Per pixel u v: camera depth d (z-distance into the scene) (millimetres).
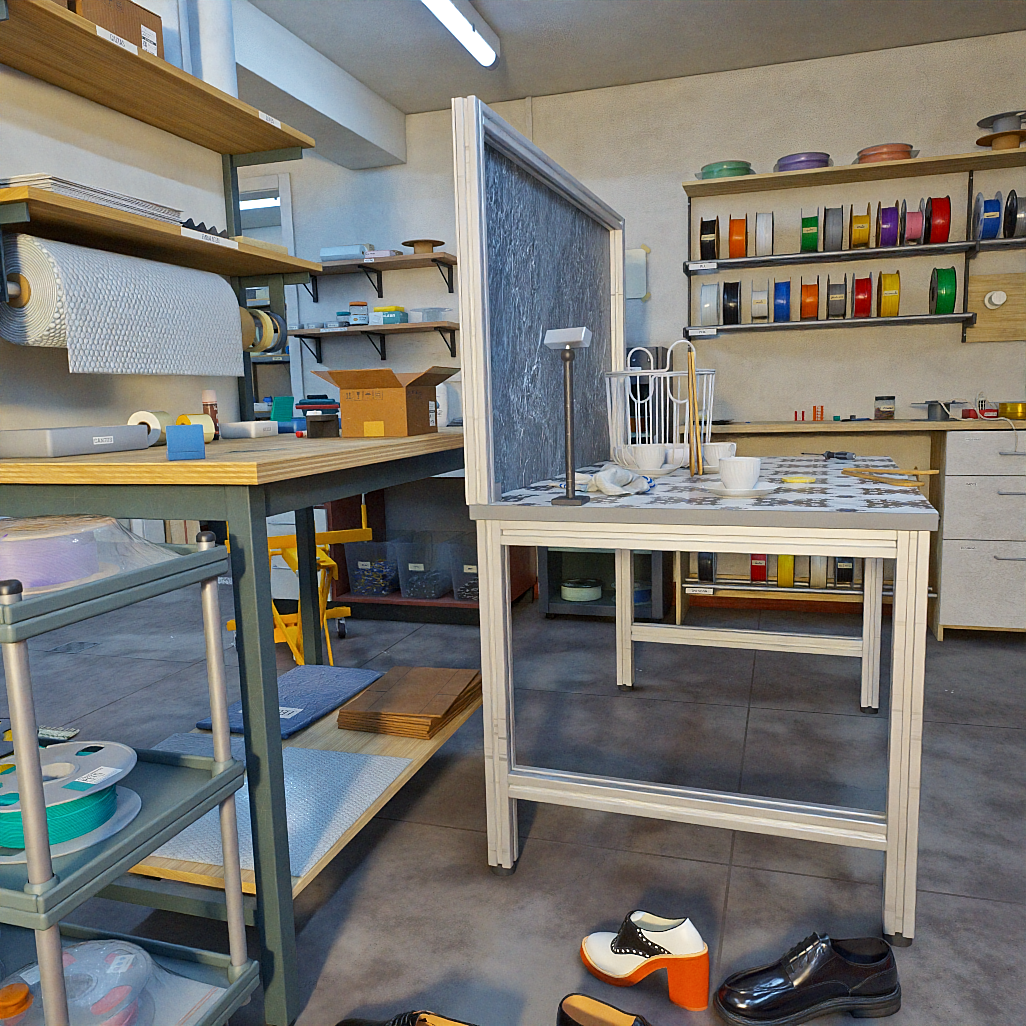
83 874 935
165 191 1837
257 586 1235
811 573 3415
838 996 1337
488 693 1705
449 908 1650
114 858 978
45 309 1335
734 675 2949
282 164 4224
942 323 3453
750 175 3364
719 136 3605
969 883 1684
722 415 3762
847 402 3602
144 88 1582
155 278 1532
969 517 3165
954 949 1489
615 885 1711
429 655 3277
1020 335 3359
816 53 3409
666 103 3649
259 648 1244
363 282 4183
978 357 3432
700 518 1502
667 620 3682
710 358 3743
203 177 1955
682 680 2913
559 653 3256
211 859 1435
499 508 1630
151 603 4271
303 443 1621
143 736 2553
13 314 1356
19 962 1292
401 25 3047
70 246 1389
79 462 1242
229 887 1213
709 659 3132
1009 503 3119
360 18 2982
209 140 1904
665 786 1644
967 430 3449
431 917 1623
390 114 3853
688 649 3261
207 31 1730
